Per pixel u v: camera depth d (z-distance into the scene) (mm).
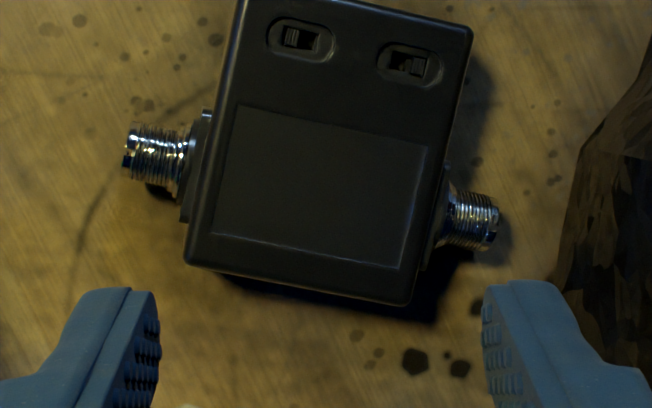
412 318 310
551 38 304
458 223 284
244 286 303
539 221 311
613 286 252
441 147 273
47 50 288
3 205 292
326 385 310
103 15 288
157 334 169
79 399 131
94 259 297
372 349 310
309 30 267
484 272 311
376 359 311
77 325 153
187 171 270
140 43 290
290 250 272
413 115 271
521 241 311
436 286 310
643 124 256
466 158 306
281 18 265
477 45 302
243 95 265
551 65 305
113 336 149
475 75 303
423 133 272
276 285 304
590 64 306
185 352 304
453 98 272
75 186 293
